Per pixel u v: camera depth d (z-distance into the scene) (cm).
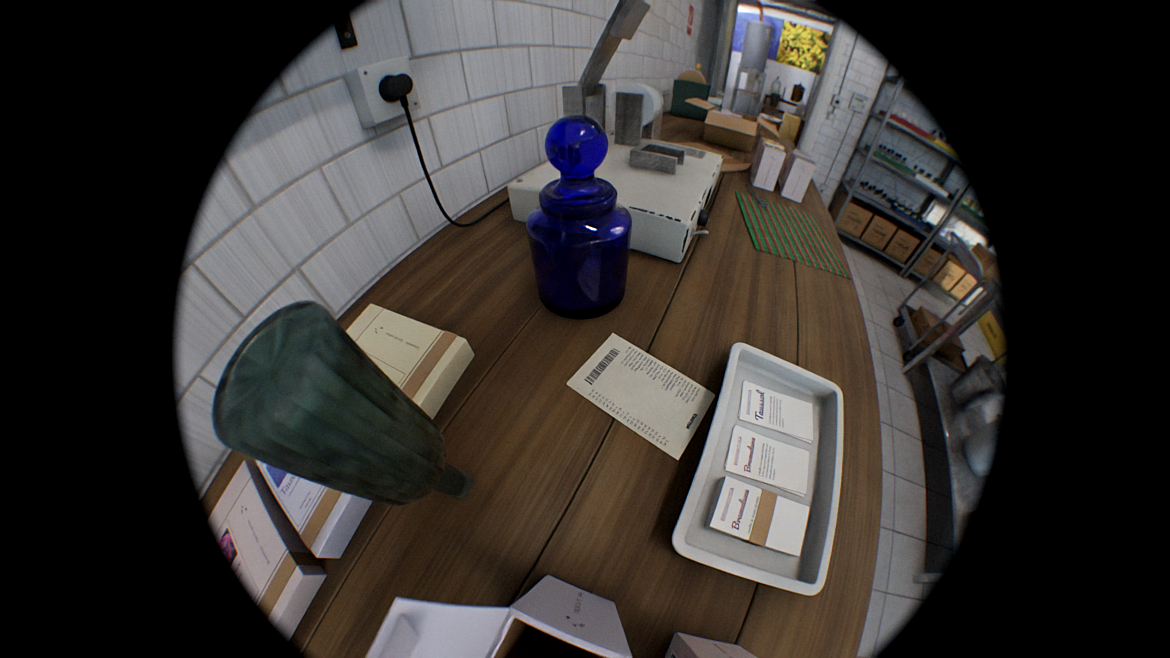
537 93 50.8
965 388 83.5
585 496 21.7
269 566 12.6
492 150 49.5
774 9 315.7
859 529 17.5
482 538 19.4
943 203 141.1
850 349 29.8
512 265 38.9
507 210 49.2
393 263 41.6
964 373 86.2
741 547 18.2
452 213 48.7
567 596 14.1
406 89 23.1
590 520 20.5
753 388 26.4
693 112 113.6
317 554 14.4
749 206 51.5
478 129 43.6
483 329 32.0
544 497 21.6
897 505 83.8
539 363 29.2
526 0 32.2
